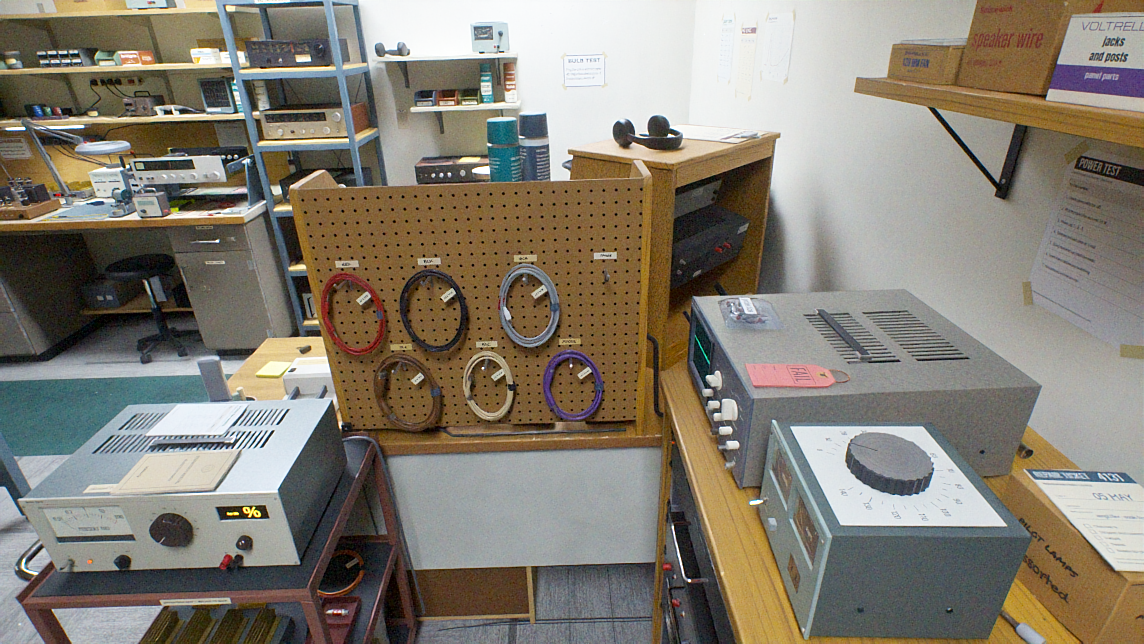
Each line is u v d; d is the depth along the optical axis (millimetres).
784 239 2045
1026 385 743
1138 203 790
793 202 1956
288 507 1001
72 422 2840
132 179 3335
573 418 1353
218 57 3122
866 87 1005
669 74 3356
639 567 1978
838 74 1617
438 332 1309
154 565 1027
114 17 3191
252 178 3126
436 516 1570
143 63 3096
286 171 3540
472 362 1304
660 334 1652
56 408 2956
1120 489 638
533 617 1782
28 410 2947
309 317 3516
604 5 3199
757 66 2261
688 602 995
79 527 995
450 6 3192
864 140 1492
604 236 1217
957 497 575
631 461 1497
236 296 3169
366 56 3246
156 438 1100
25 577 1032
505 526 1589
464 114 3437
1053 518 618
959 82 851
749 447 770
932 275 1236
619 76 3357
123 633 1812
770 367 794
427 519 1574
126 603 996
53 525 992
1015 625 610
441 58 3102
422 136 3488
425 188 1168
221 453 1044
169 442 1076
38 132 3424
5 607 1910
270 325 3248
